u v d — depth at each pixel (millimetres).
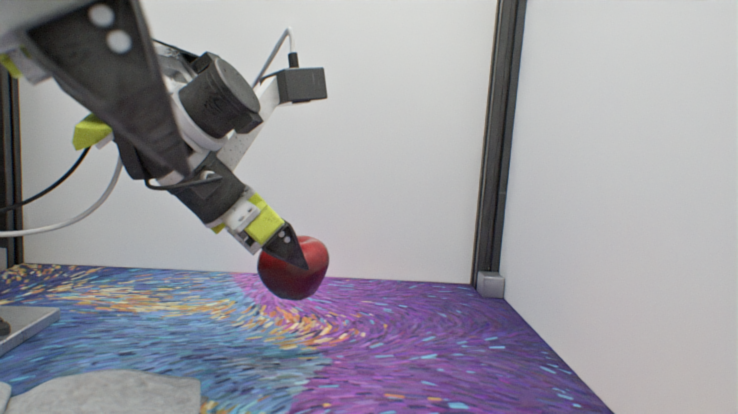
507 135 867
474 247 921
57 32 149
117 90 157
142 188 893
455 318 753
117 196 893
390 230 922
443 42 881
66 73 151
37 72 232
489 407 508
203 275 889
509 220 860
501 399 525
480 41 884
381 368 576
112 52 156
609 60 562
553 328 664
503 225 889
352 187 908
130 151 442
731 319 371
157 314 697
